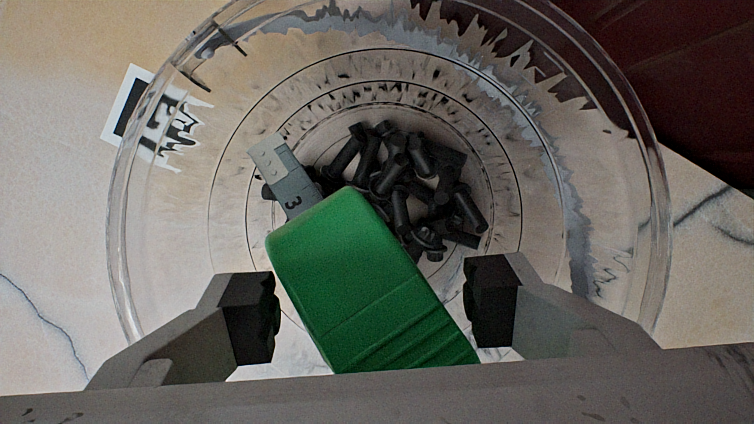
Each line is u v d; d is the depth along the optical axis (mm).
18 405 61
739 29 525
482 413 55
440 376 61
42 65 479
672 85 704
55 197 494
